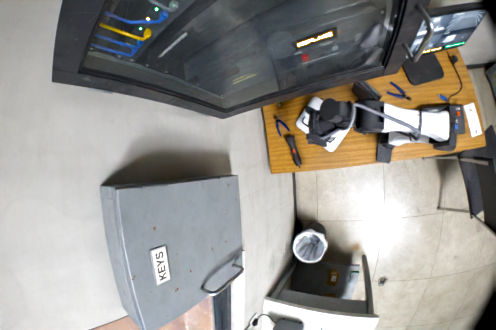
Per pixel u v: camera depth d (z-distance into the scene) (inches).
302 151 29.27
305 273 42.98
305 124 27.14
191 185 13.29
